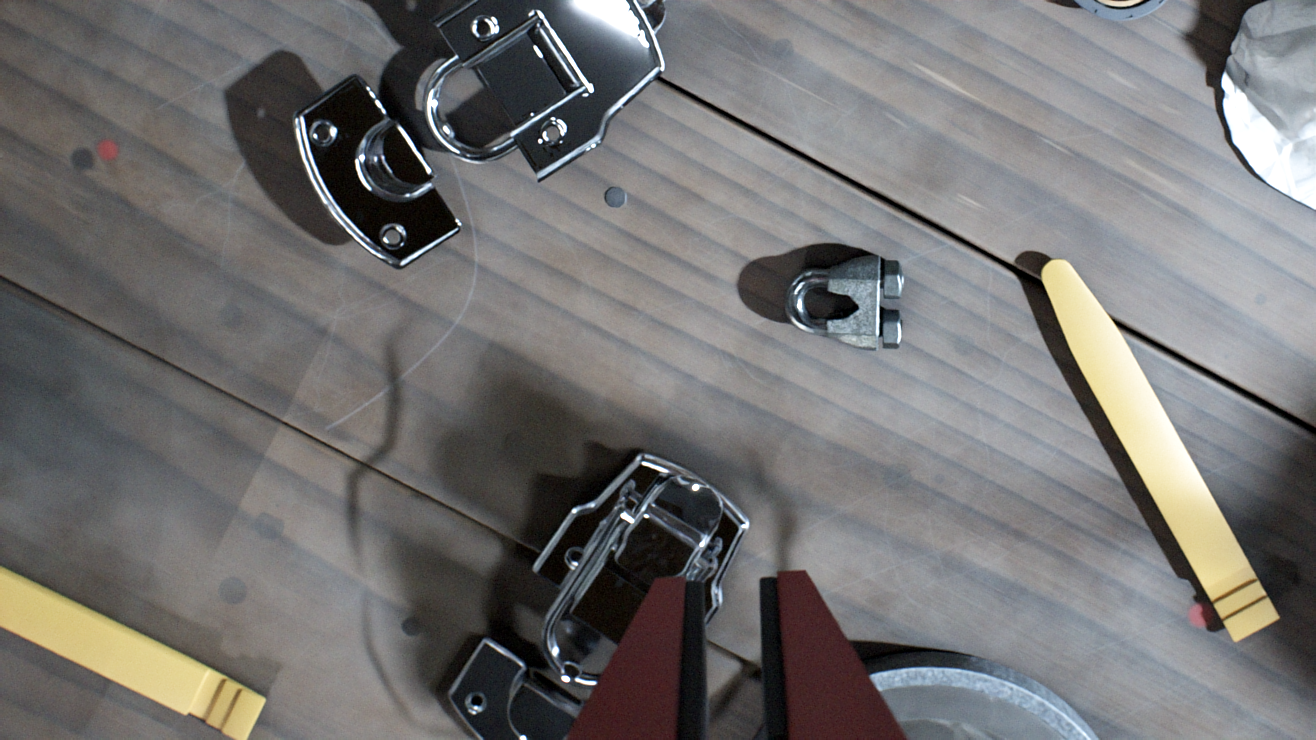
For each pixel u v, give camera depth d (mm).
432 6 411
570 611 416
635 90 400
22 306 422
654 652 140
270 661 433
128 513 429
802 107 413
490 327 421
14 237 419
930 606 430
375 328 422
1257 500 425
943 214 417
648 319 421
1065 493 426
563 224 418
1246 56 408
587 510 423
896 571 429
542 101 412
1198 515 422
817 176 415
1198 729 434
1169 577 428
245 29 412
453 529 428
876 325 409
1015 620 430
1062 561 428
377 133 409
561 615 421
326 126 404
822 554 428
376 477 428
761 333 421
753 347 421
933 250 418
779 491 426
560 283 420
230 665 434
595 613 416
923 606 430
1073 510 426
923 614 430
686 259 419
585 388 423
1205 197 415
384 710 435
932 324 420
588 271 419
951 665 422
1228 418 423
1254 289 418
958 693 421
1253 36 406
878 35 411
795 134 414
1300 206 415
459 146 408
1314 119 402
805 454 425
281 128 415
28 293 424
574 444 424
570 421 423
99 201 418
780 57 412
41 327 422
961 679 421
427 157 413
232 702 432
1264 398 422
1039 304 419
